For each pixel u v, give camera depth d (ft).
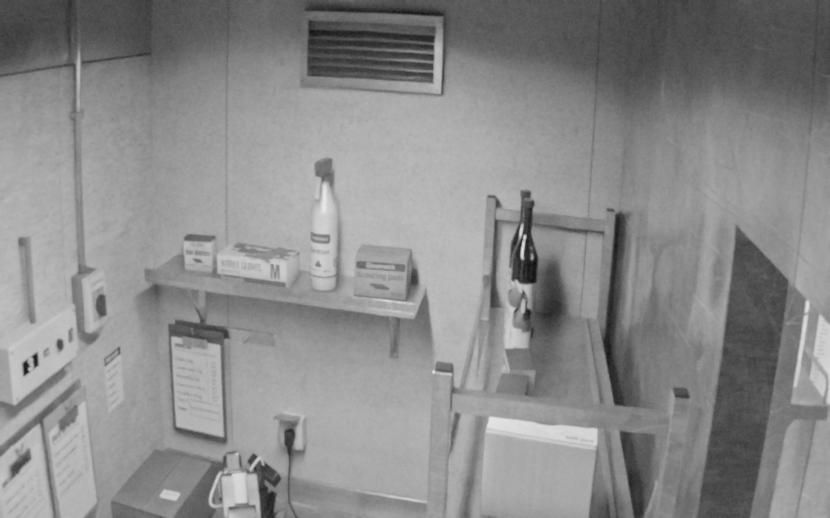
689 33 4.101
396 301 7.068
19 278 5.483
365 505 8.048
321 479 8.208
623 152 7.024
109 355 7.102
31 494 5.538
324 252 7.132
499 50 7.033
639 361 5.364
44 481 5.751
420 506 7.943
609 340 7.306
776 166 2.469
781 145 2.416
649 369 4.914
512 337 5.523
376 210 7.521
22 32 5.240
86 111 6.376
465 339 7.628
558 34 6.914
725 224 3.174
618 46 6.841
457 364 7.693
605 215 7.024
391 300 7.071
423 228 7.480
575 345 6.547
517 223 7.321
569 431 4.073
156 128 7.738
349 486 8.167
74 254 6.356
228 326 8.049
